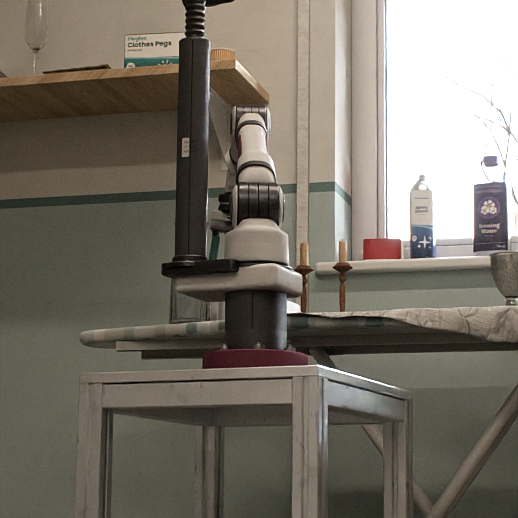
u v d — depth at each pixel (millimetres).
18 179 3370
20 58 3423
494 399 2984
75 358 3255
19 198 3361
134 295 3242
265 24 3266
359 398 2207
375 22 3365
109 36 3368
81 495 2164
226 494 3106
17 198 3363
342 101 3261
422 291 3064
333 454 3057
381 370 3059
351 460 3044
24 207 3354
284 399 2063
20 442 3257
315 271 3114
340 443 3057
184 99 2387
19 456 3252
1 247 3353
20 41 3430
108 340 2838
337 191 3177
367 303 3092
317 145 3183
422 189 3140
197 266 2315
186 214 2351
